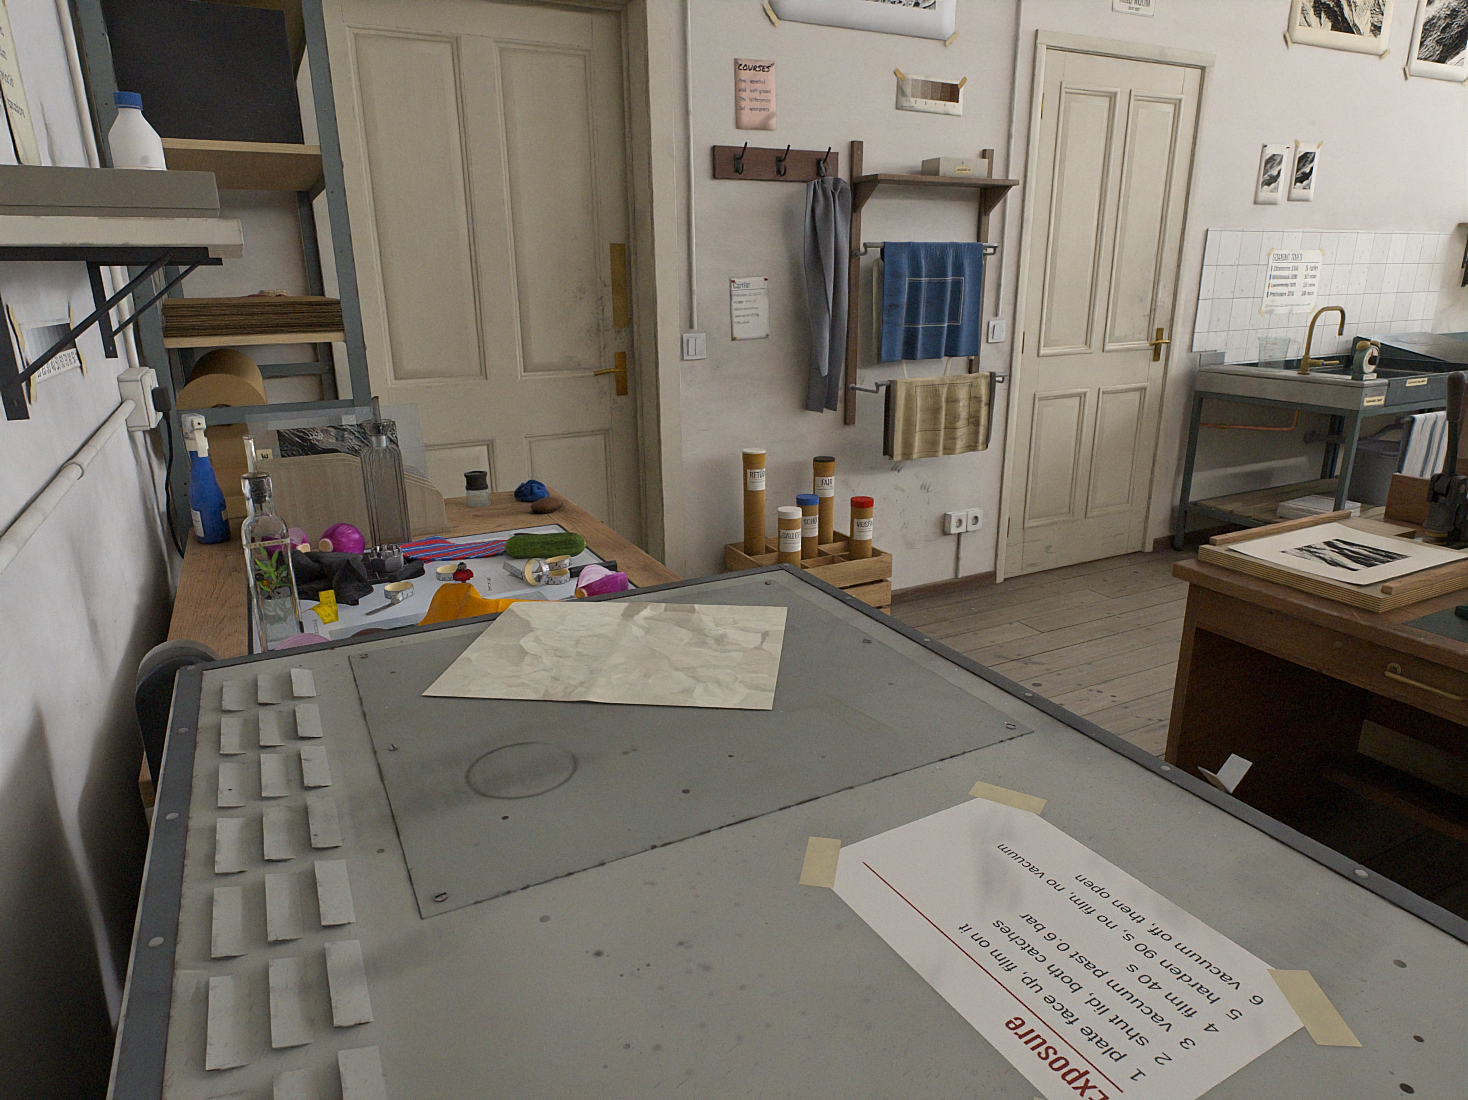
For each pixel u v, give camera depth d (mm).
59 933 734
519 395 3078
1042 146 3618
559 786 601
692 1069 389
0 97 993
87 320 827
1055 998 424
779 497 3470
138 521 1479
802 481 3500
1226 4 3867
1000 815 566
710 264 3103
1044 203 3695
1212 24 3859
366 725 687
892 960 449
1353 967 442
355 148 2674
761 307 3229
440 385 2954
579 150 2968
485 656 802
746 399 3298
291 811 578
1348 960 447
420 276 2846
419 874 515
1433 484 1955
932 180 3224
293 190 2454
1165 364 4262
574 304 3088
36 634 804
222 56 1661
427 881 509
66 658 892
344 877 514
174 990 435
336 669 784
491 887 503
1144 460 4367
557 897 497
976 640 3478
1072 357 3982
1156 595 3933
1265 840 540
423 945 462
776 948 458
